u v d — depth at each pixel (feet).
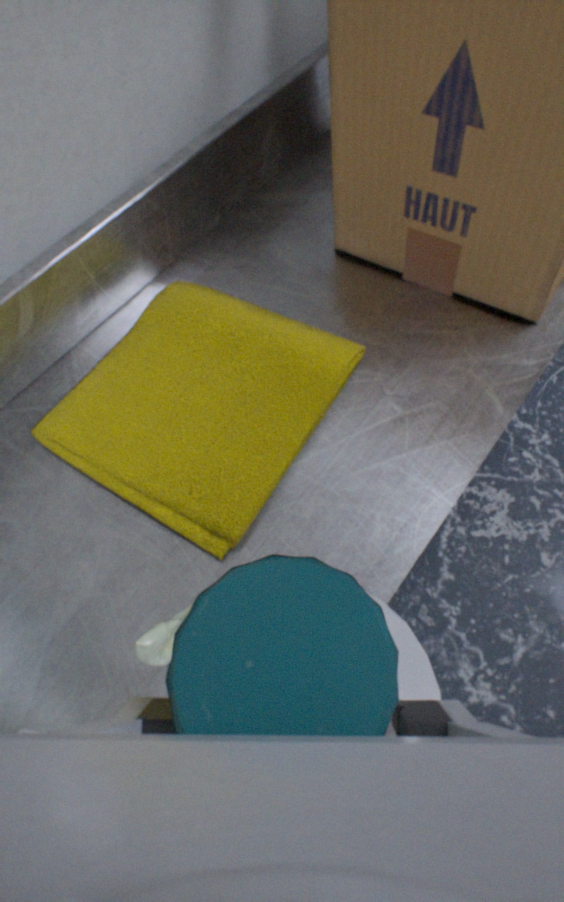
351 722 0.330
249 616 0.367
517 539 1.224
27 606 1.239
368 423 1.415
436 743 0.248
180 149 1.729
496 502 1.273
